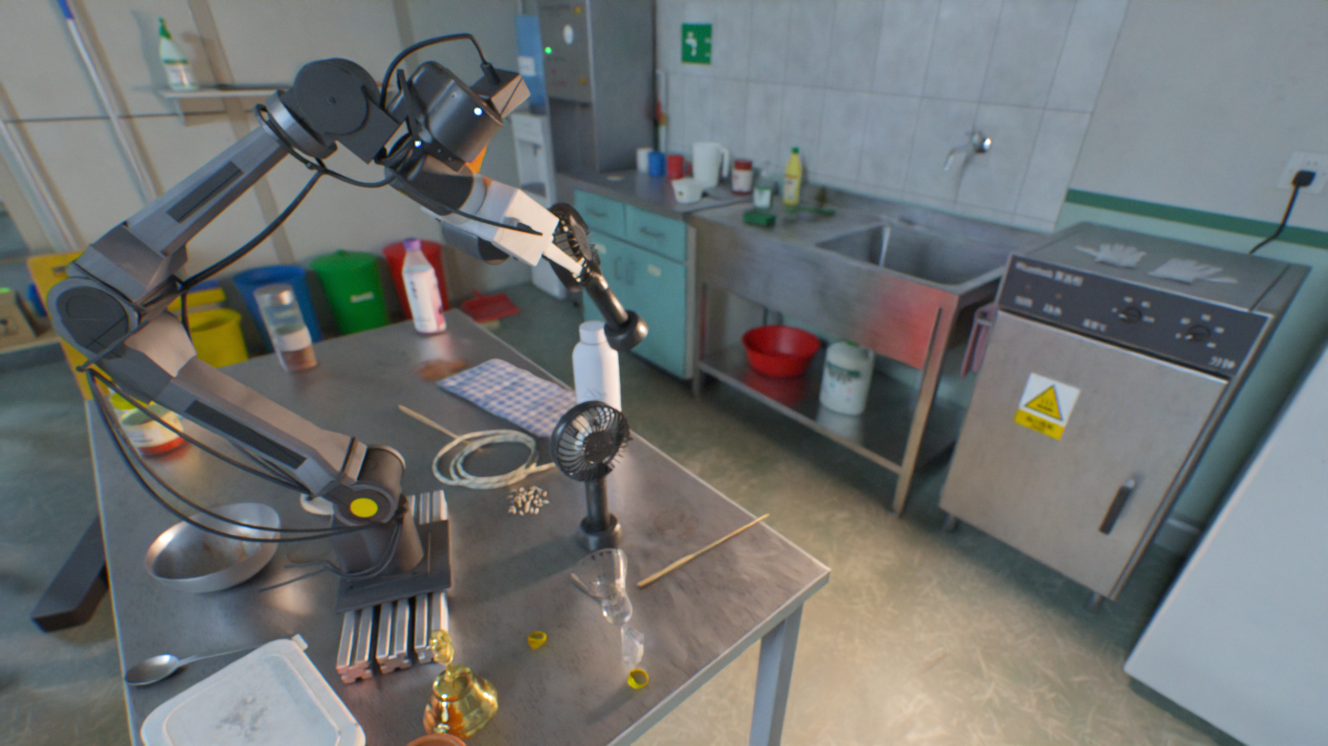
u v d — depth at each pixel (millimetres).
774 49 2355
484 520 893
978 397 1666
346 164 2923
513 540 860
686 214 2257
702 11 2545
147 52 2334
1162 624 1398
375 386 1215
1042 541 1675
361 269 2871
